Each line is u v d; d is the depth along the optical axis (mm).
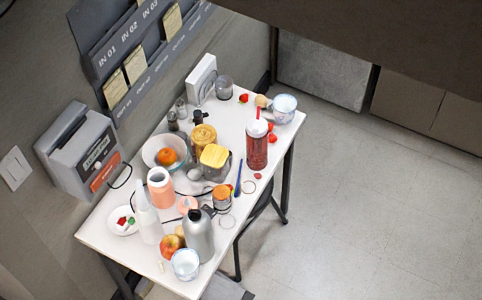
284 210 2608
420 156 2832
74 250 1847
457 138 2688
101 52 1483
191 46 2034
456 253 2546
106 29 1514
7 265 1539
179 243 1703
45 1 1268
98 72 1507
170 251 1688
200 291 1685
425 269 2504
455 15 233
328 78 2830
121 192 1870
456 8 230
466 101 2481
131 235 1784
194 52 2077
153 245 1766
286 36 2743
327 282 2470
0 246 1477
